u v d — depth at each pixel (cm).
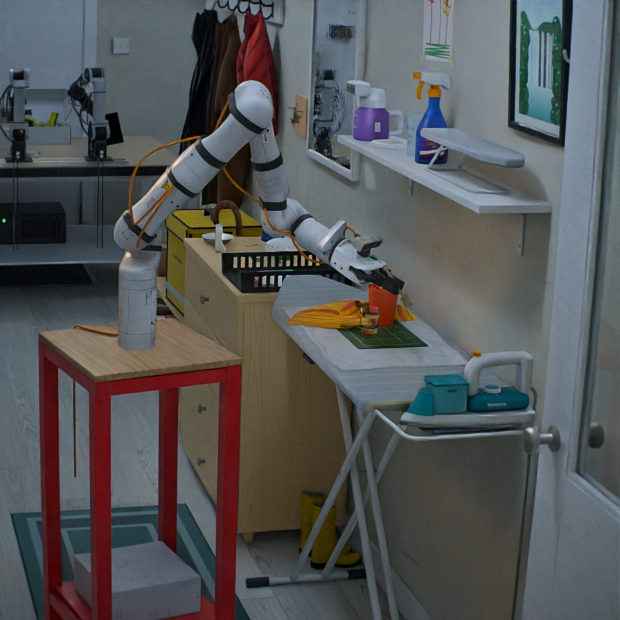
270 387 429.9
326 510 379.5
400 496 400.9
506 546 329.9
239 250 477.7
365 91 377.8
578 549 240.2
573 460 243.3
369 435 426.2
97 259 706.3
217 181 558.0
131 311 343.8
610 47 226.2
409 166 343.0
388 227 404.5
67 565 420.4
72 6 776.7
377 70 409.0
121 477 493.0
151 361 337.7
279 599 406.6
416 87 379.0
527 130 308.5
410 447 392.0
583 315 237.5
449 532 365.0
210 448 463.6
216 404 452.6
